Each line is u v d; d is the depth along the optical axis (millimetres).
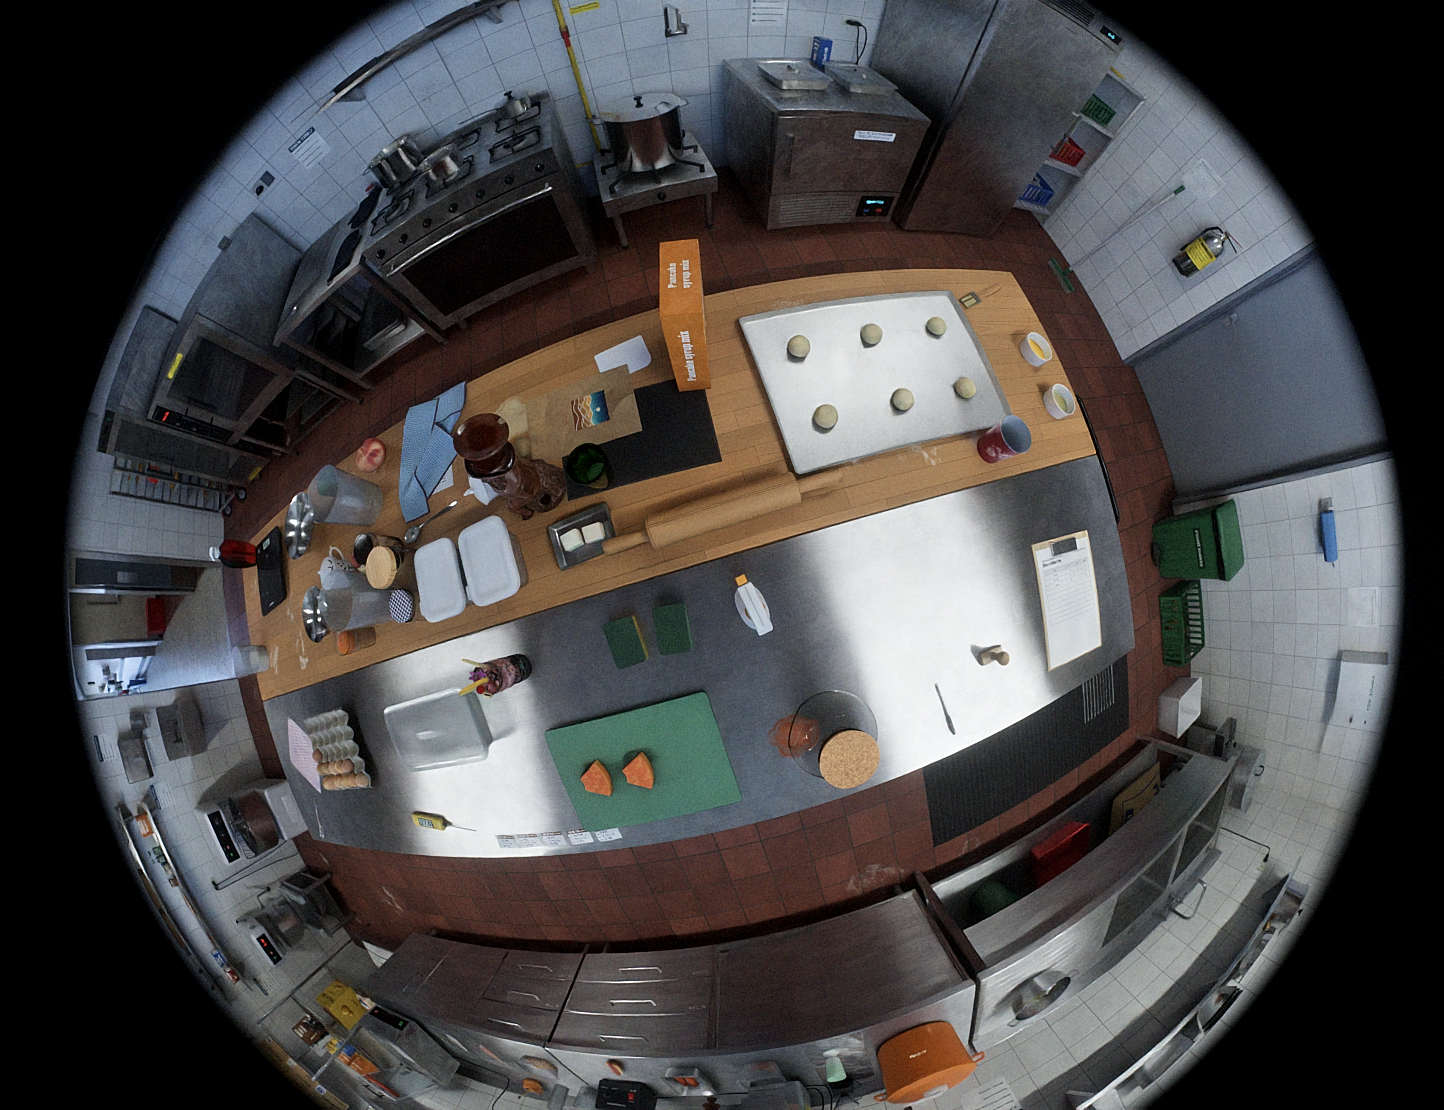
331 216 862
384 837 818
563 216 1245
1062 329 1745
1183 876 808
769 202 1452
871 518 849
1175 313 1115
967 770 1662
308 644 837
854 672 839
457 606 738
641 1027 973
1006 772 1661
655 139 1120
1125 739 1665
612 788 811
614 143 1126
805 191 1397
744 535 848
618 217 1504
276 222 571
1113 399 1732
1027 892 1461
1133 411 1731
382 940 1599
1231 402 997
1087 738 1663
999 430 744
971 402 857
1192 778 1018
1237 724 1152
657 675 839
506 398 858
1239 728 1126
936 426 855
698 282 587
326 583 739
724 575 845
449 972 1176
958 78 634
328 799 820
